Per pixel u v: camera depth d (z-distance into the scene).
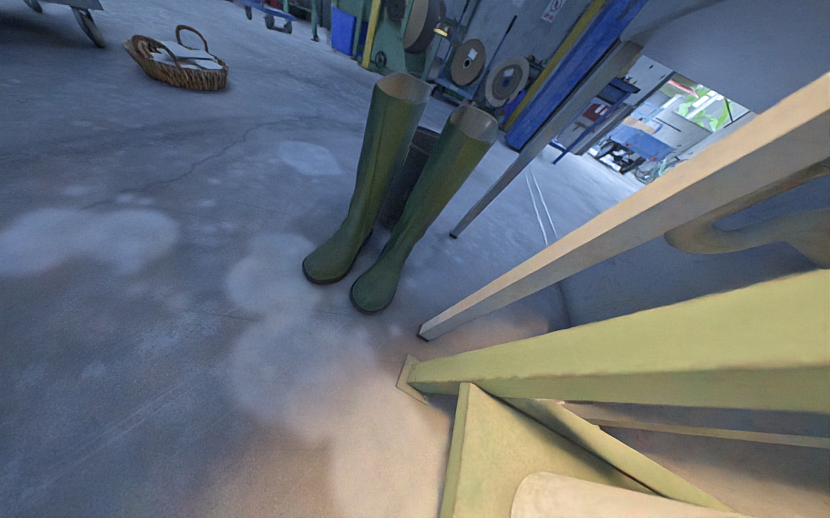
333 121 1.065
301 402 0.317
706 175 0.116
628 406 0.327
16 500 0.192
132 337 0.298
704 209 0.125
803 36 0.153
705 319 0.092
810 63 0.172
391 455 0.310
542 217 1.169
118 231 0.385
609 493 0.134
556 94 1.733
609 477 0.206
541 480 0.170
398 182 0.501
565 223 1.242
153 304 0.332
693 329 0.094
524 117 1.941
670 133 6.975
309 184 0.662
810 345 0.067
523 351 0.179
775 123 0.099
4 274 0.293
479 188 1.121
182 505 0.223
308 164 0.734
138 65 0.817
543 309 0.646
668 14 0.214
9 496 0.192
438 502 0.292
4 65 0.571
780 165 0.101
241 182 0.573
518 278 0.232
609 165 6.196
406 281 0.536
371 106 0.276
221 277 0.395
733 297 0.088
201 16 1.693
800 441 0.203
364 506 0.267
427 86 0.301
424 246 0.648
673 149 4.661
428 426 0.349
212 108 0.778
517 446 0.198
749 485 0.270
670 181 0.133
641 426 0.311
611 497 0.130
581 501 0.136
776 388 0.076
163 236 0.408
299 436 0.291
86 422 0.236
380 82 0.280
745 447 0.287
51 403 0.236
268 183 0.605
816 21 0.139
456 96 3.522
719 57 0.226
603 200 2.157
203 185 0.523
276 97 1.040
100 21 0.985
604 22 1.379
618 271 0.597
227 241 0.447
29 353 0.254
